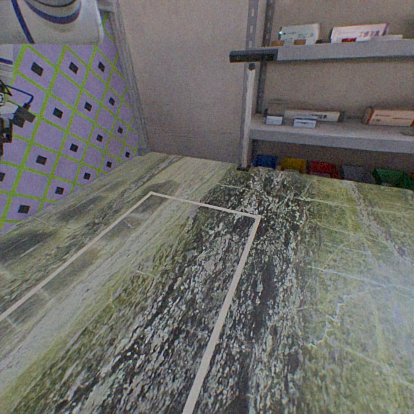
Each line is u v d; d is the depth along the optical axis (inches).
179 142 71.60
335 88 47.57
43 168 28.43
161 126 70.39
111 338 15.51
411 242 22.72
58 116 28.75
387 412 12.04
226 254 21.98
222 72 53.96
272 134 42.04
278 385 13.10
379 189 31.73
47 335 15.82
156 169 39.46
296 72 48.39
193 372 13.71
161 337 15.49
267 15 44.34
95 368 14.04
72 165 32.12
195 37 51.56
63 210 29.25
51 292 18.77
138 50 58.36
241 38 48.37
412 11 37.26
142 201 30.60
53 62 26.88
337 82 46.82
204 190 32.71
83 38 14.79
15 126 24.70
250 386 13.08
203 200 30.42
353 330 15.61
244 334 15.53
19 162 25.80
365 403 12.39
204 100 59.96
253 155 64.42
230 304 17.48
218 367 13.91
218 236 24.23
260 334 15.51
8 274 20.53
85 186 34.81
